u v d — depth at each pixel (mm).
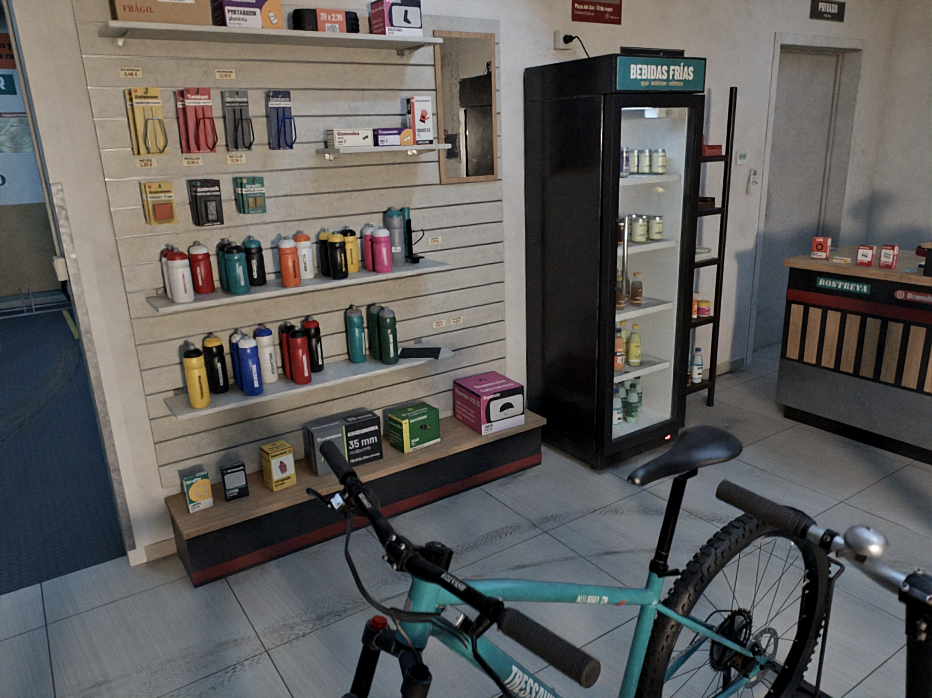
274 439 2974
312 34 2441
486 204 3306
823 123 4982
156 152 2300
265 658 2248
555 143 3160
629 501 3122
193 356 2497
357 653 2254
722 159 3696
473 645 858
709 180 4193
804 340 3710
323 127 2782
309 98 2724
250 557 2713
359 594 2550
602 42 3494
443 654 2236
